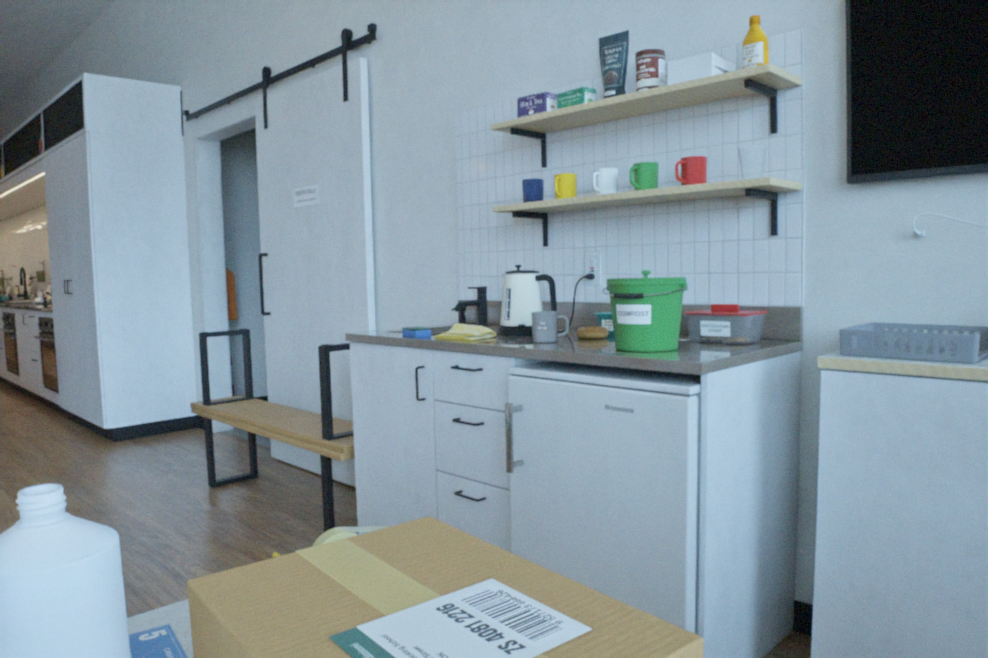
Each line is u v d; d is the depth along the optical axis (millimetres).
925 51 1737
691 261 2313
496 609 469
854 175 1888
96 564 417
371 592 499
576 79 2593
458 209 3084
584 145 2581
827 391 1712
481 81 2938
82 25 6586
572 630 438
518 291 2457
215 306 5108
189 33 4956
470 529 2310
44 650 395
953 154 1714
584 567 1945
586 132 2570
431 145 3190
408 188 3328
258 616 465
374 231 3543
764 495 1951
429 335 2472
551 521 2019
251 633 442
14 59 7474
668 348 1893
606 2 2473
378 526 2684
